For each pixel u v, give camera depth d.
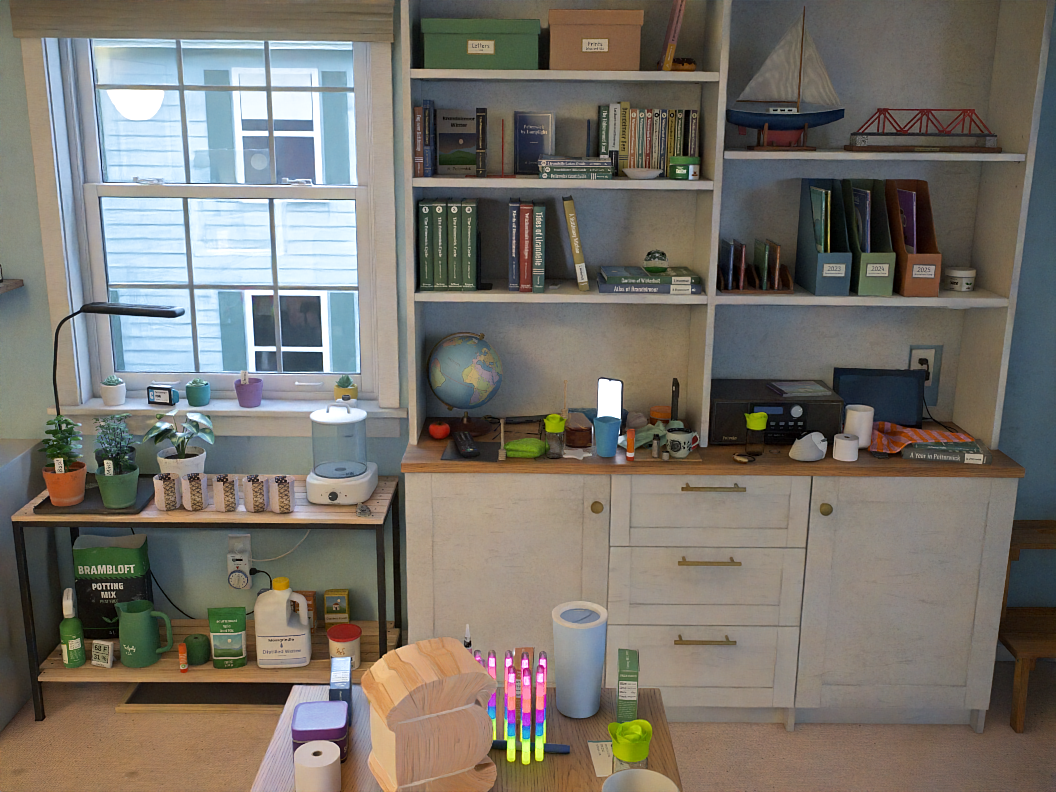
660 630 2.944
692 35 2.953
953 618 2.945
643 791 1.405
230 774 2.822
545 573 2.908
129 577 3.192
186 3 2.912
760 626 2.942
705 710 3.077
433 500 2.854
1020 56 2.810
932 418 3.197
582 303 3.141
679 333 3.165
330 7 2.915
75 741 2.963
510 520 2.869
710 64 2.852
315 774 1.493
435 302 3.139
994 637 2.951
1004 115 2.900
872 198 3.047
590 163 2.779
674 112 2.890
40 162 3.044
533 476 2.829
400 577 3.334
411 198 2.787
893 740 3.007
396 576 3.317
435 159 2.932
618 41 2.731
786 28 2.949
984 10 2.939
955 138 3.025
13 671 3.067
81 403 3.241
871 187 3.043
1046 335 3.196
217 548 3.361
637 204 3.069
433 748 1.461
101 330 3.277
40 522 2.908
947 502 2.859
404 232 3.113
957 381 3.197
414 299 2.860
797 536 2.874
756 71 2.977
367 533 3.350
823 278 2.866
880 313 3.151
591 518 2.860
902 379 3.089
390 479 3.219
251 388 3.199
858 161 3.040
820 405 2.934
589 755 1.623
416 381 2.932
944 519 2.872
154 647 3.090
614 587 2.911
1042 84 2.720
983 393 3.015
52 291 3.138
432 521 2.869
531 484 2.835
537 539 2.883
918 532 2.881
